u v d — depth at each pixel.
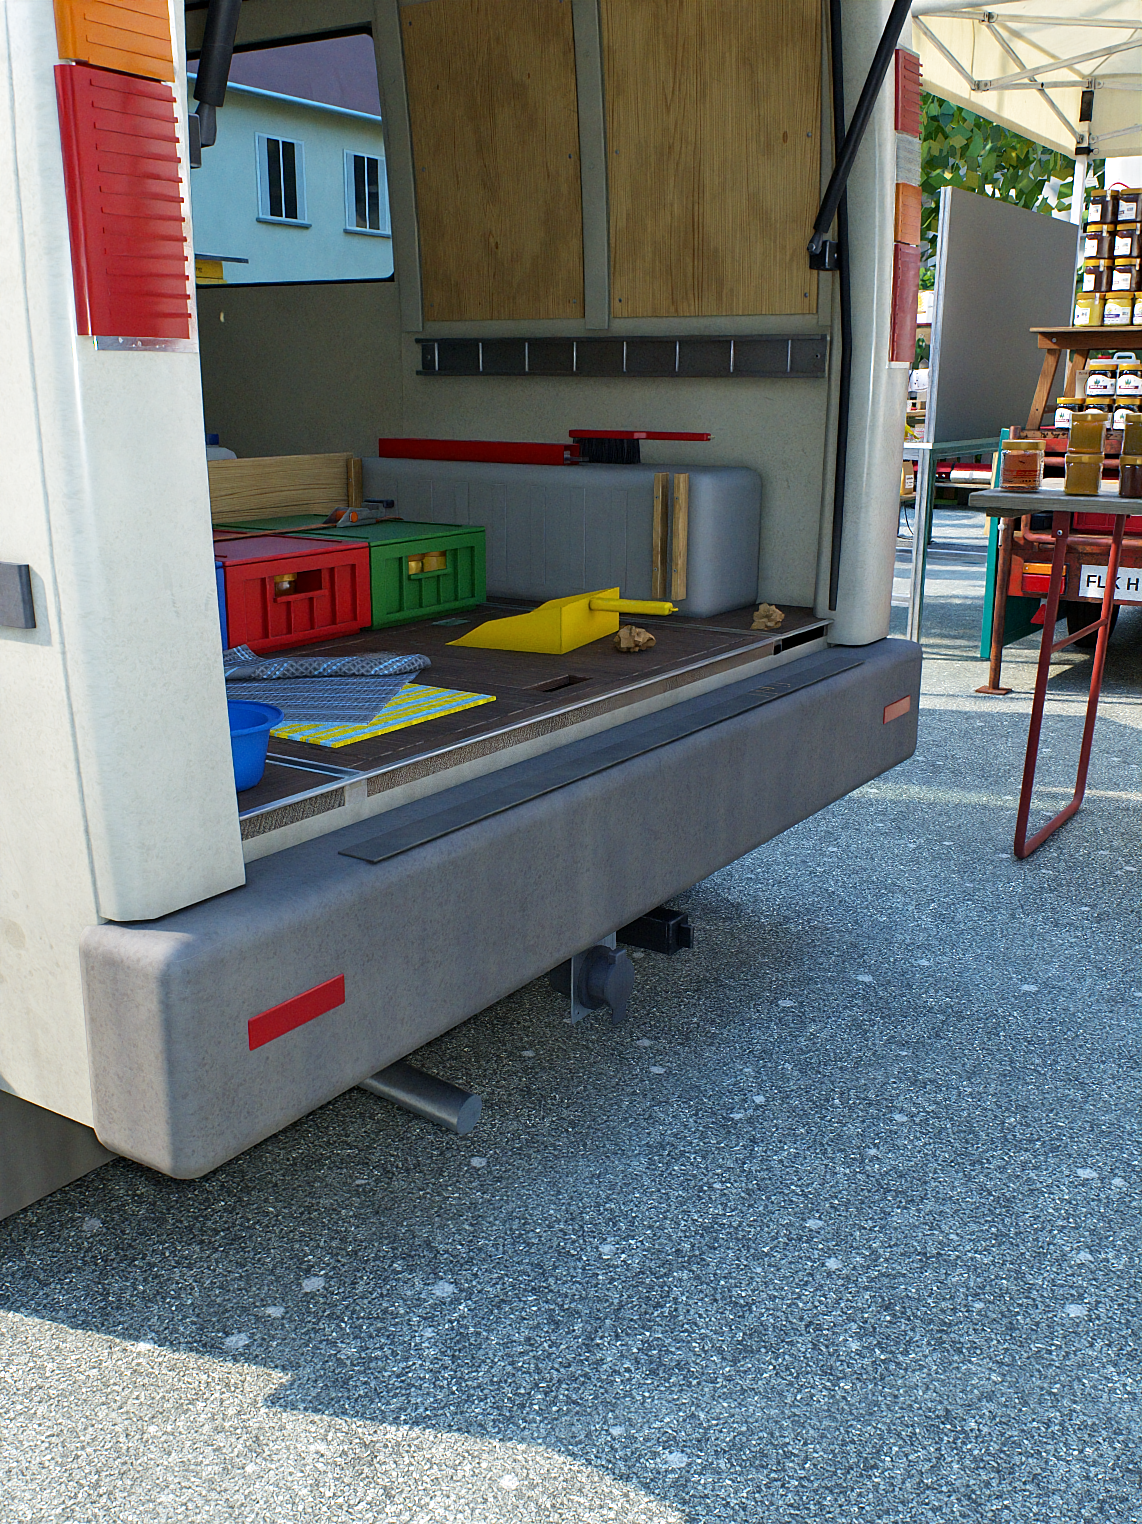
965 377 5.028
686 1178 1.780
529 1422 1.365
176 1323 1.504
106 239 1.049
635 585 2.506
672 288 2.593
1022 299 5.399
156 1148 1.196
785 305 2.486
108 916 1.190
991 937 2.554
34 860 1.221
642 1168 1.802
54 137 1.024
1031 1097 1.987
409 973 1.395
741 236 2.497
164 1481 1.291
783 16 2.345
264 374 3.244
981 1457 1.325
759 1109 1.949
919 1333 1.495
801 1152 1.841
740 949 2.493
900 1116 1.933
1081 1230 1.678
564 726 1.794
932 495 8.497
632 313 2.649
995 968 2.420
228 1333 1.489
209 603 1.191
